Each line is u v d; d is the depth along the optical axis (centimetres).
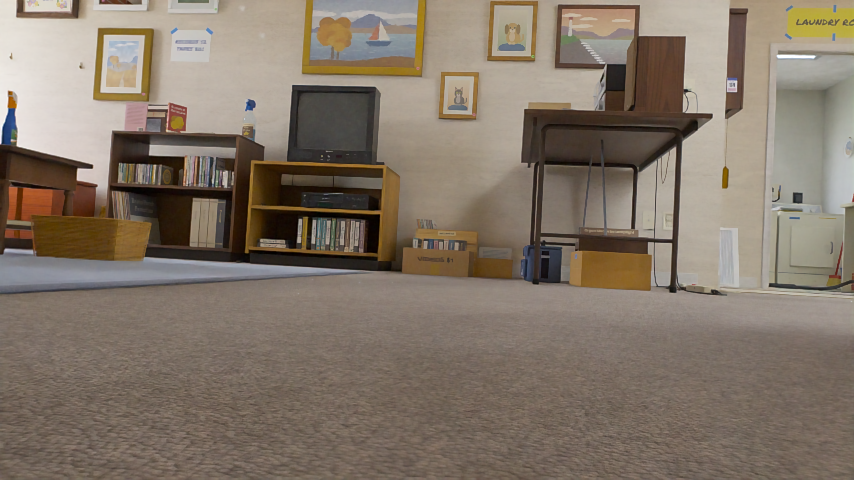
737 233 554.8
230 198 431.8
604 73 300.6
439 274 352.4
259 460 25.3
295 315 84.1
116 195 402.1
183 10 447.6
